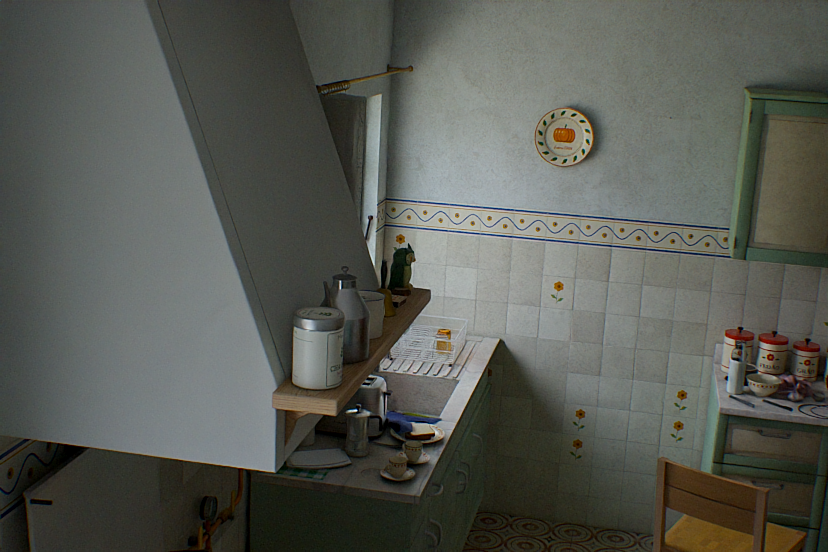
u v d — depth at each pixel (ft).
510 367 17.673
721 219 16.523
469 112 16.931
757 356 16.400
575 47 16.407
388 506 11.967
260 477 12.202
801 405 15.242
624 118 16.487
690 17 15.992
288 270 7.069
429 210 17.379
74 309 6.615
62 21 6.234
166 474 10.084
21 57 6.331
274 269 6.859
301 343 6.390
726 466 15.304
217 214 6.302
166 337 6.533
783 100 15.009
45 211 6.513
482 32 16.631
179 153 6.265
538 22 16.435
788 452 15.100
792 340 16.687
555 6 16.337
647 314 17.044
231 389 6.521
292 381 6.527
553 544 17.316
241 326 6.421
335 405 6.304
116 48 6.205
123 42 6.189
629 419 17.464
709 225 16.565
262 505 12.273
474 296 17.537
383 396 13.346
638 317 17.083
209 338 6.478
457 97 16.918
